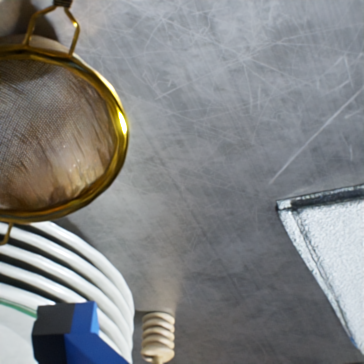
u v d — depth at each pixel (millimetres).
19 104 464
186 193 542
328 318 659
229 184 534
